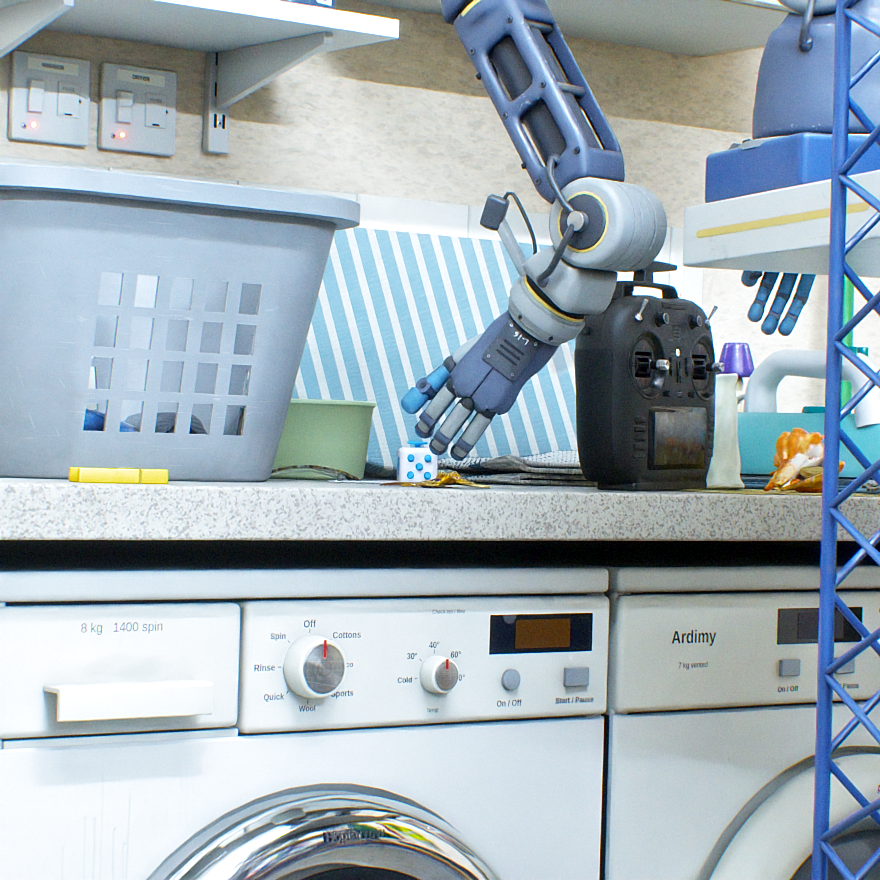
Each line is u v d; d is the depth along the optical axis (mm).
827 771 1549
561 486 2424
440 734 2048
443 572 2046
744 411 2770
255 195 2030
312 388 2527
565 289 1968
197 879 1866
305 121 2656
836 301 1550
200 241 2024
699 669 2220
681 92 2987
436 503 1988
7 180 1904
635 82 2942
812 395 3130
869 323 3192
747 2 2635
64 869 1836
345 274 2624
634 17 2741
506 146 2824
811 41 1793
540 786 2114
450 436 2038
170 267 2009
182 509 1844
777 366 2731
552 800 2122
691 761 2221
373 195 2701
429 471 2189
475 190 2798
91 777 1849
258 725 1934
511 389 2015
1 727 1799
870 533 2296
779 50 1815
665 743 2201
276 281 2080
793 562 2378
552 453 2606
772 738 2282
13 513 1759
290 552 2276
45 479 1952
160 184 1969
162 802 1887
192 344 2037
